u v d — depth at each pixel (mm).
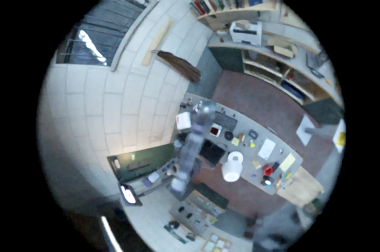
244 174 715
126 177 1089
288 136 757
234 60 959
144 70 583
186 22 389
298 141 546
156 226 692
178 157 854
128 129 770
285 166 367
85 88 181
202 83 1367
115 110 552
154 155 1520
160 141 1314
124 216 751
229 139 817
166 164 746
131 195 442
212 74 1431
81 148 252
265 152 572
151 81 719
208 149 718
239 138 711
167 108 1099
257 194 1086
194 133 399
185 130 1233
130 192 471
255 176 620
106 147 569
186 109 1193
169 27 359
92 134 378
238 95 1459
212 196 1716
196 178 2320
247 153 711
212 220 1001
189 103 1151
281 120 877
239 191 1441
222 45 705
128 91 580
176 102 1173
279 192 325
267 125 1114
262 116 1176
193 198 1815
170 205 1408
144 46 400
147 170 1546
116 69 357
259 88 1124
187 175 374
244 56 798
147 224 651
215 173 1909
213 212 1287
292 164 298
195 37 649
